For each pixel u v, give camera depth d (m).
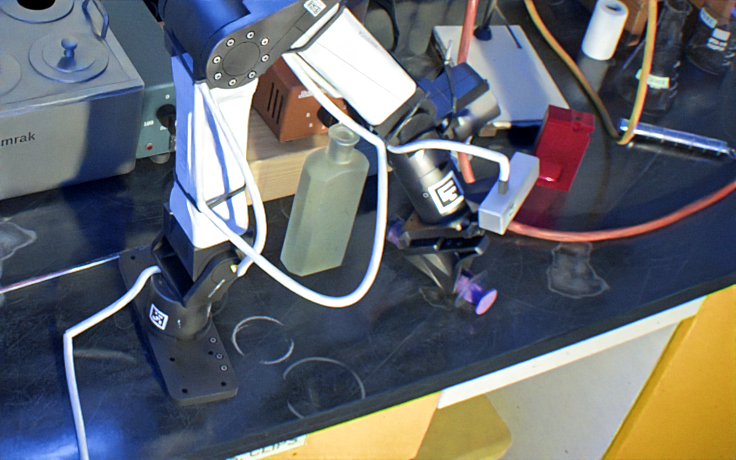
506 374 1.377
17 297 1.303
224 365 1.241
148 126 1.436
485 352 1.289
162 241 1.254
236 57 1.019
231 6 1.024
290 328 1.298
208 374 1.231
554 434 1.816
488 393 1.968
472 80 1.231
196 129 1.055
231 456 1.200
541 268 1.391
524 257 1.403
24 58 1.389
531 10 1.756
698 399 1.686
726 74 1.714
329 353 1.275
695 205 1.476
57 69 1.372
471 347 1.293
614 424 1.680
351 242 1.403
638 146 1.573
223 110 1.080
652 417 1.651
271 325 1.300
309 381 1.245
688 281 1.388
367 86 1.143
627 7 1.728
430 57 1.685
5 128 1.328
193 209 1.156
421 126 1.190
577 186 1.504
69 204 1.415
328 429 1.293
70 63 1.379
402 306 1.333
